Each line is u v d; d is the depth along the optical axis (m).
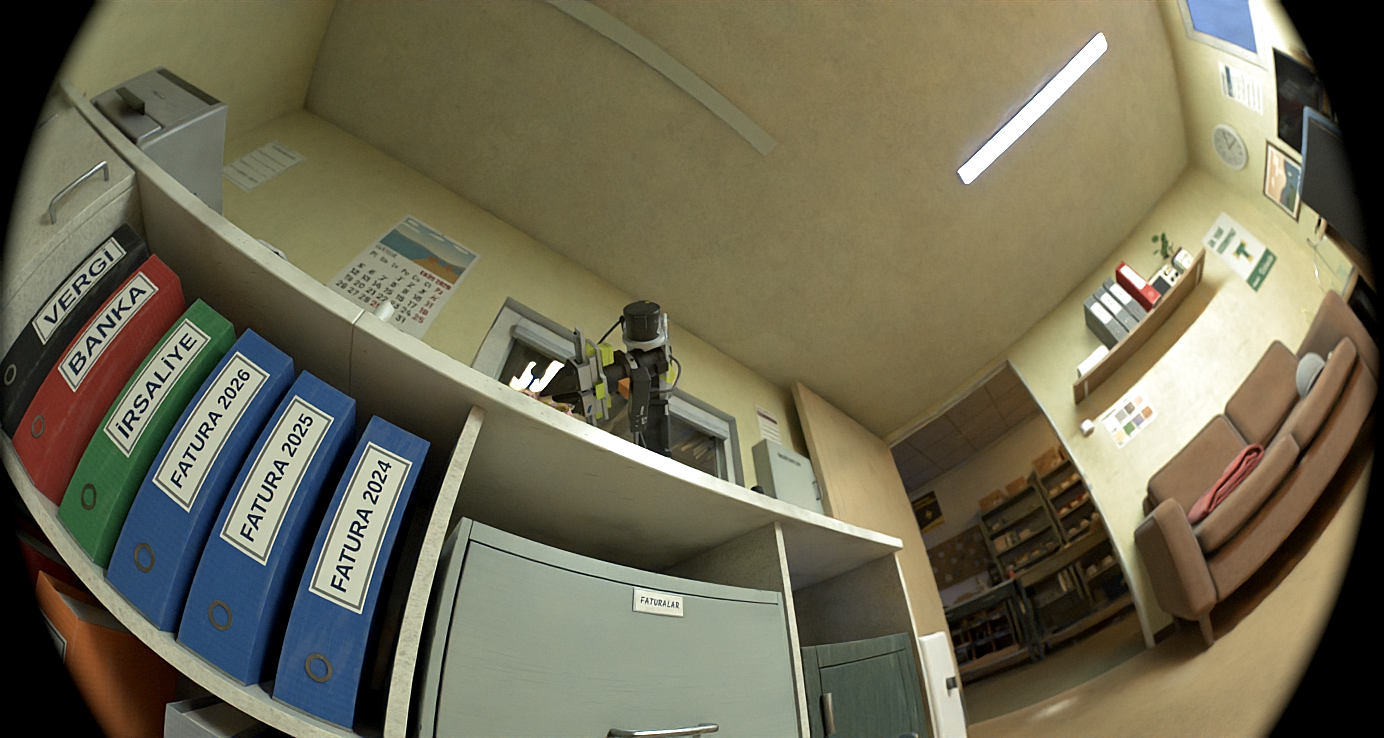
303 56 0.667
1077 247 1.401
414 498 0.401
